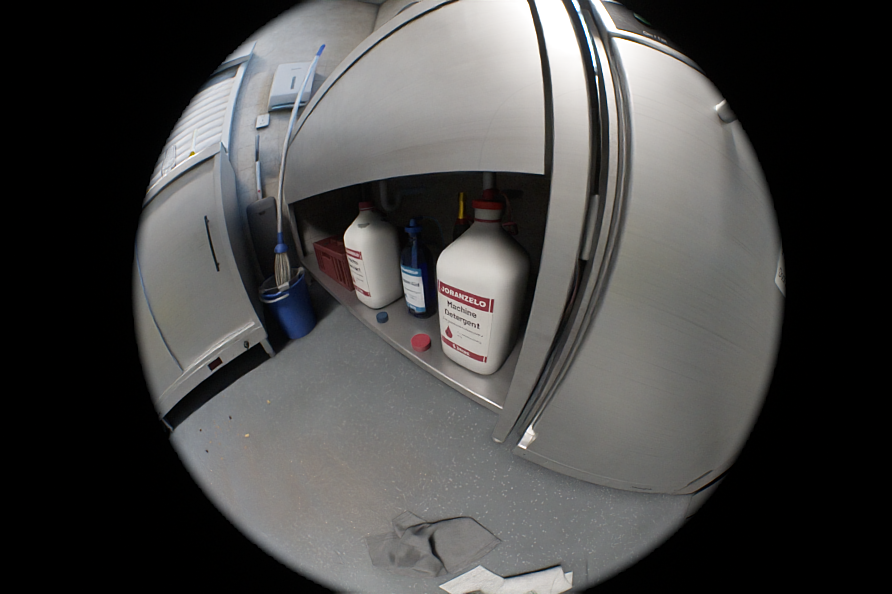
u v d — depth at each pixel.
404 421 0.488
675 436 0.110
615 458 0.193
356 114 0.234
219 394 0.339
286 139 0.462
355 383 0.587
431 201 1.052
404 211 1.212
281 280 0.645
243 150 0.495
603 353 0.167
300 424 0.407
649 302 0.122
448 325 0.399
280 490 0.185
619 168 0.139
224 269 0.375
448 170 0.194
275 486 0.187
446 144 0.180
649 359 0.134
